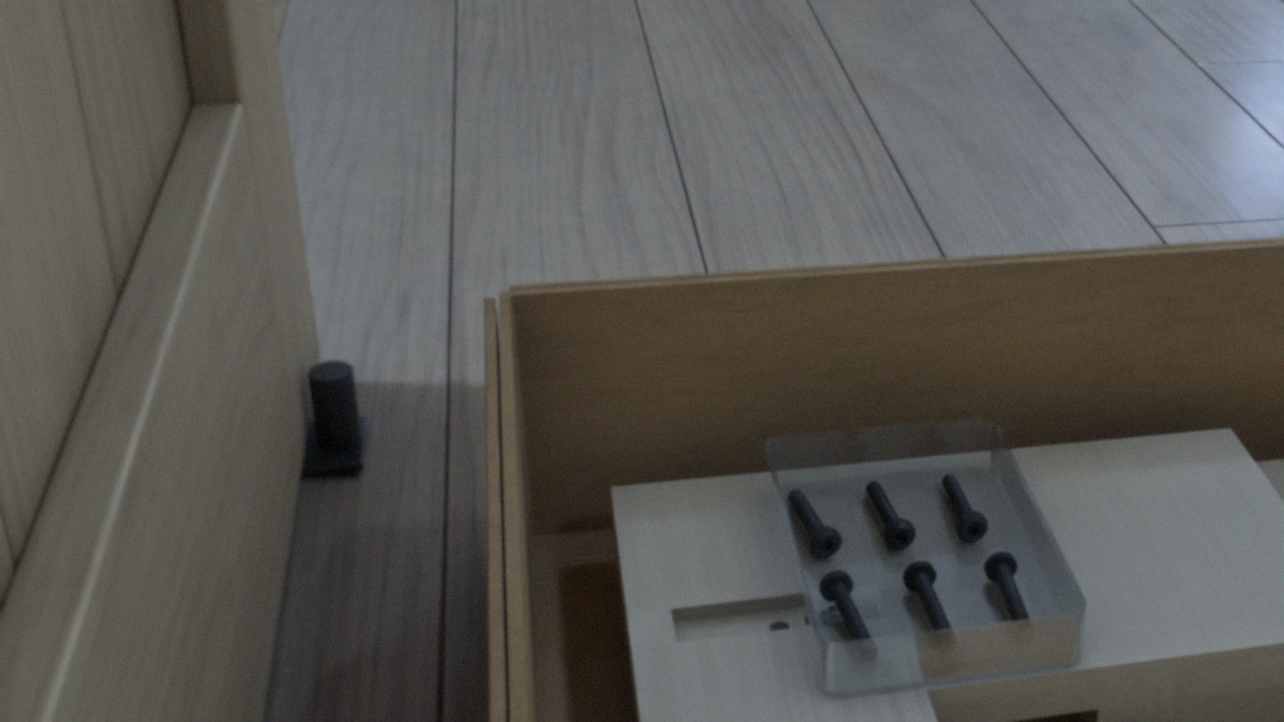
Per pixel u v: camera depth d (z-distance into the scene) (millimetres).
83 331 456
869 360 705
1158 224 1021
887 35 1295
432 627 649
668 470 701
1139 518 673
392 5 1280
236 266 590
